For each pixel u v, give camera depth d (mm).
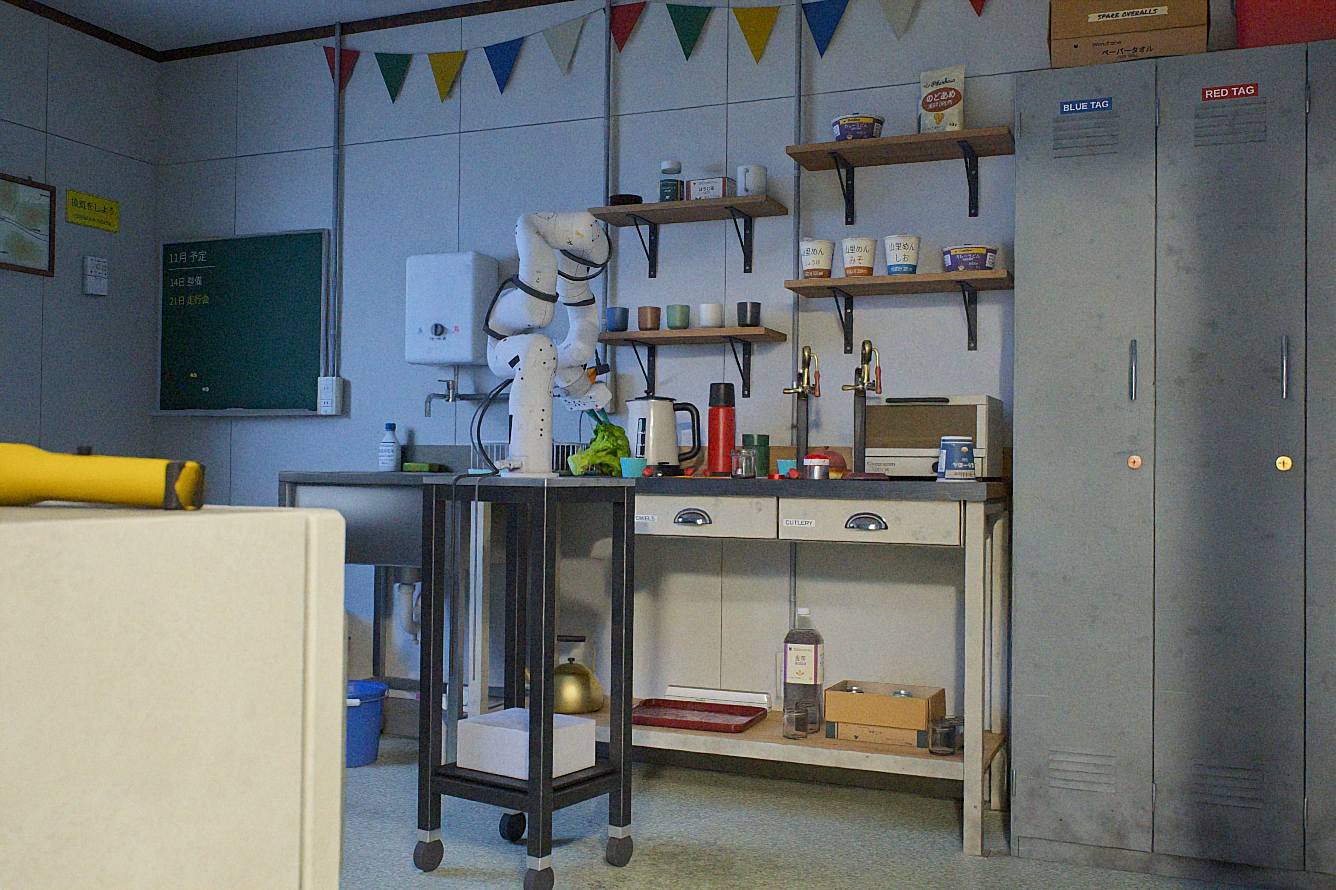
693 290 3700
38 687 693
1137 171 2771
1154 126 2759
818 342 3547
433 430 4041
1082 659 2793
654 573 3729
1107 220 2793
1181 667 2714
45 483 880
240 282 4343
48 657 699
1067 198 2827
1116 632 2767
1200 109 2723
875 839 2983
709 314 3510
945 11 3428
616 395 3790
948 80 3261
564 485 2575
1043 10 3327
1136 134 2773
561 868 2739
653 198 3756
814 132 3565
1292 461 2639
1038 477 2839
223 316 4369
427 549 2710
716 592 3651
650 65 3769
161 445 4485
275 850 871
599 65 3836
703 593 3667
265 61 4338
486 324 2803
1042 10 3328
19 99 3994
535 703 2528
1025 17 3344
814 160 3438
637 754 3736
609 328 3621
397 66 4113
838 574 3510
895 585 3447
